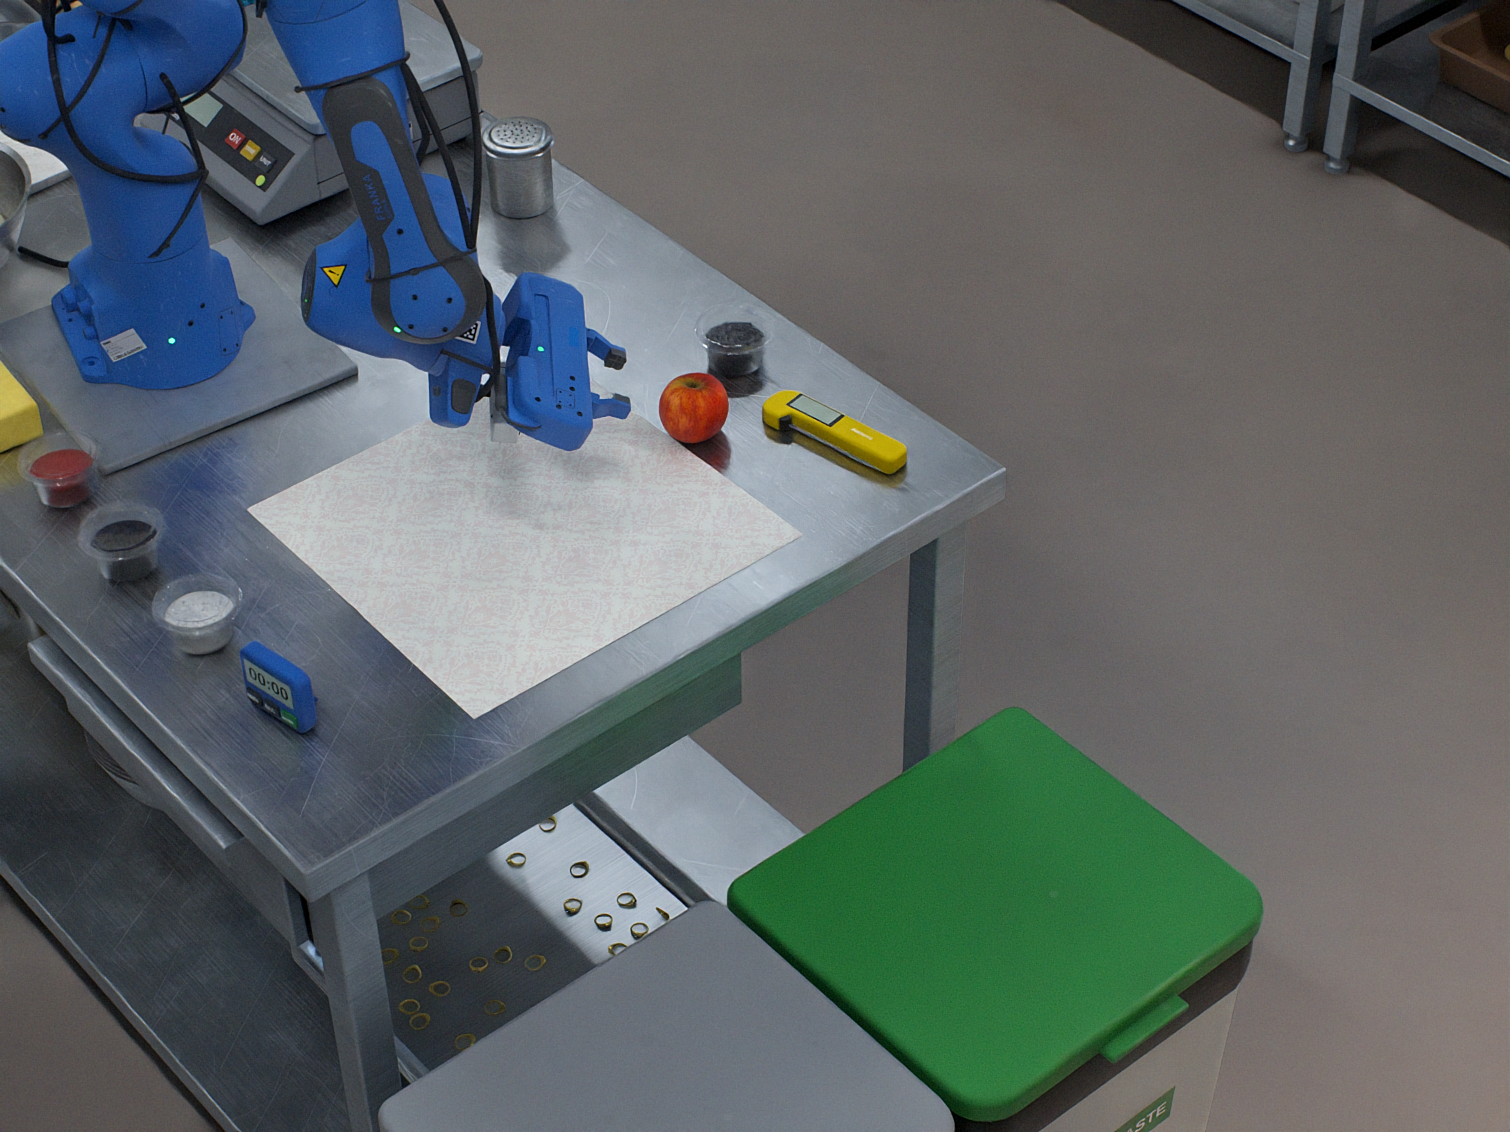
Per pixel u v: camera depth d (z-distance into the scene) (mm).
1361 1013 3307
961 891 2629
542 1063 2480
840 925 2599
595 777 2610
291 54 2330
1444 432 4129
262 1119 2955
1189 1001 2604
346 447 2689
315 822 2318
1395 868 3480
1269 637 3798
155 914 3172
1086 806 2711
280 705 2389
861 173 4656
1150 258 4467
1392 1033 3284
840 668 3758
